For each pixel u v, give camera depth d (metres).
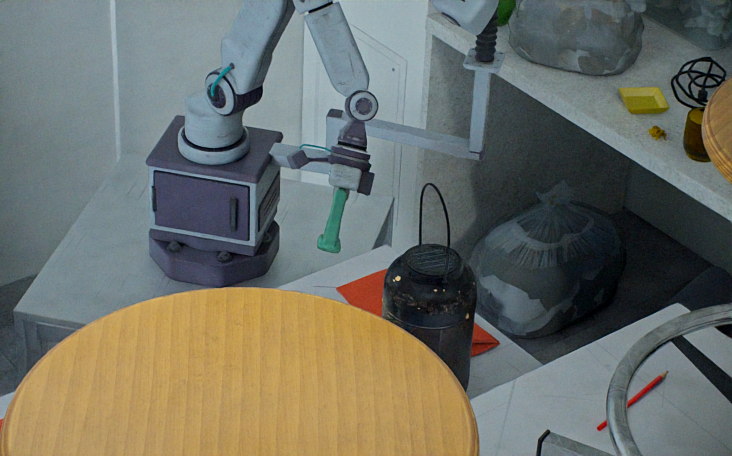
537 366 2.773
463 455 1.234
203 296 1.378
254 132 3.086
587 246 4.041
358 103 2.704
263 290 1.388
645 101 3.500
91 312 2.984
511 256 3.999
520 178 4.219
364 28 4.008
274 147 3.048
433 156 3.984
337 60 2.701
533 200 4.291
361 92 2.709
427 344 2.561
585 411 2.273
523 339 4.068
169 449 1.229
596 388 2.314
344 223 3.250
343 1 4.044
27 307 2.987
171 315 1.355
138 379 1.291
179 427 1.249
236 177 2.971
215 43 4.072
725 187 3.251
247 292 1.385
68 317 2.969
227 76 2.887
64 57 3.842
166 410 1.264
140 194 3.300
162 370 1.301
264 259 3.082
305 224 3.241
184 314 1.357
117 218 3.228
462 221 4.158
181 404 1.271
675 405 2.292
